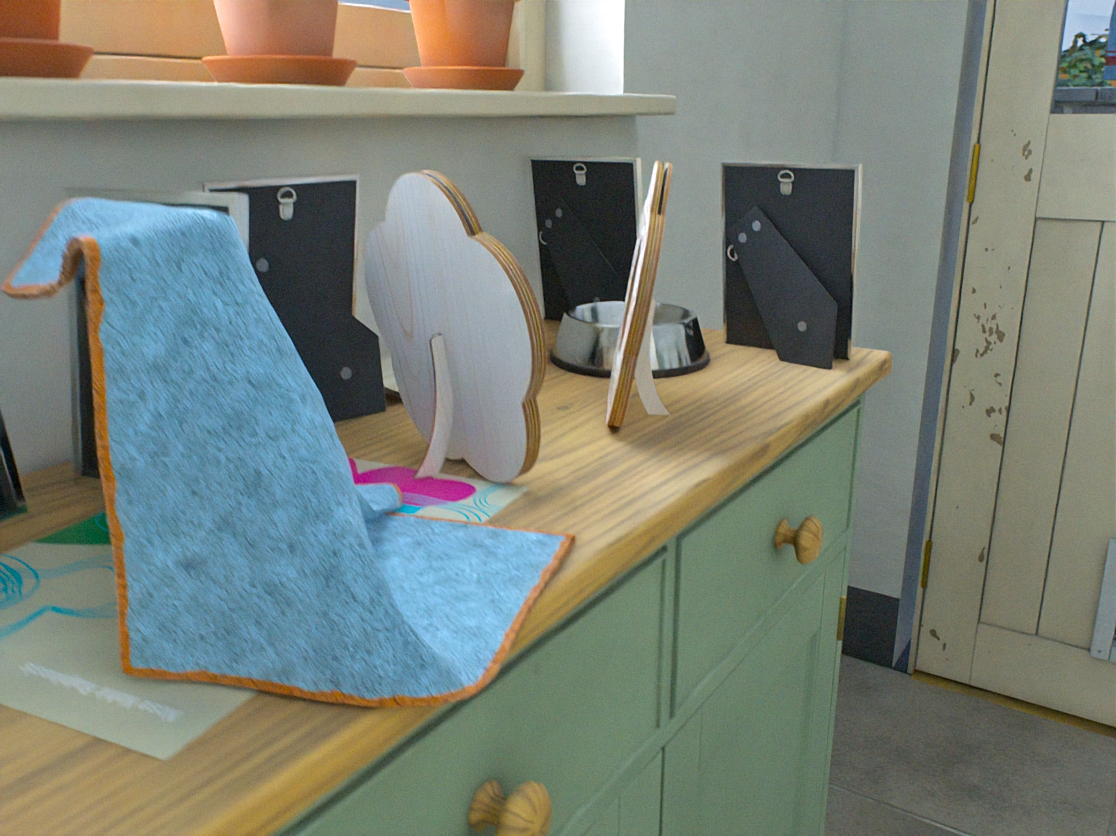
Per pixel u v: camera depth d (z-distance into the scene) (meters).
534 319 0.538
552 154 1.093
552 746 0.557
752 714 0.873
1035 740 1.820
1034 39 1.638
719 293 1.529
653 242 0.648
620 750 0.634
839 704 1.930
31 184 0.622
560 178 1.029
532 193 1.055
